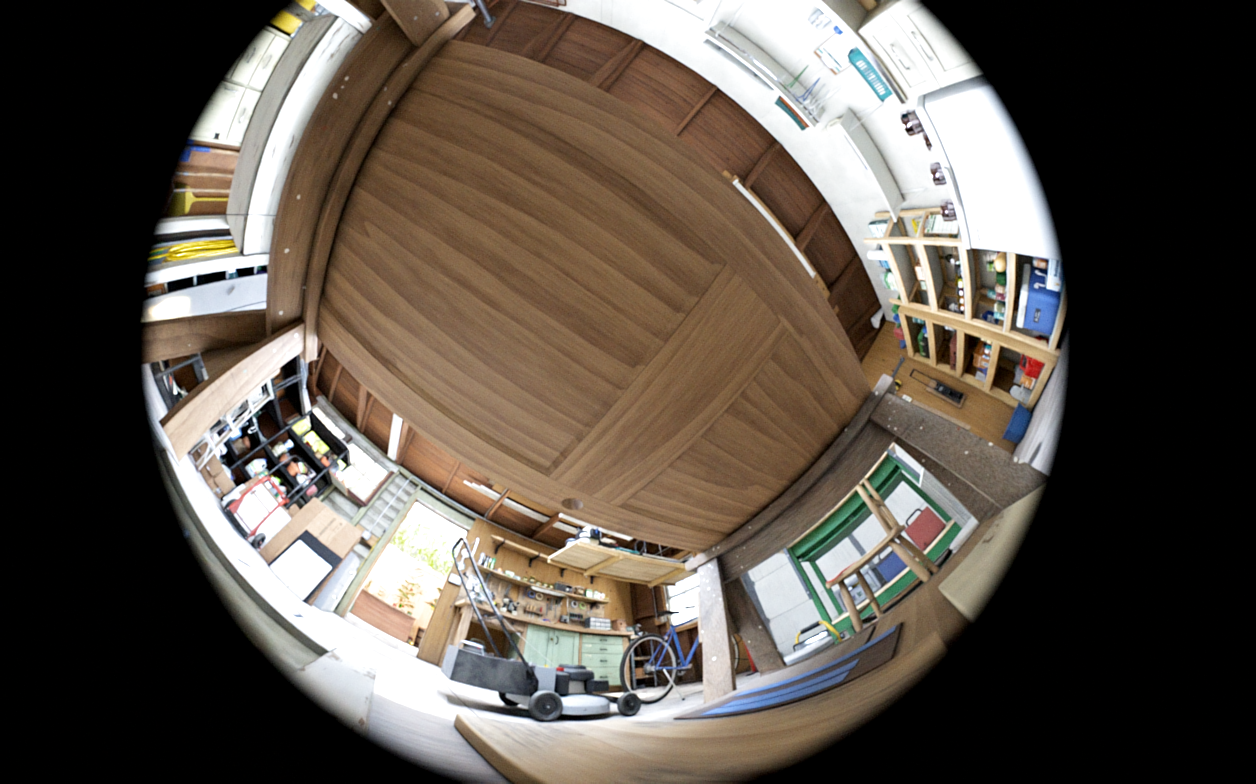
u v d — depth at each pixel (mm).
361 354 363
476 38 1201
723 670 195
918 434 232
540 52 1324
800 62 633
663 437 420
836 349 373
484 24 1085
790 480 507
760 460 468
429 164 273
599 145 273
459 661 411
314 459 1409
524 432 425
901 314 1335
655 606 2422
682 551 2943
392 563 2575
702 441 438
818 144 1173
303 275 258
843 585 378
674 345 365
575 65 1456
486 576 2147
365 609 1198
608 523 508
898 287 1219
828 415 439
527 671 504
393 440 2264
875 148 741
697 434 420
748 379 386
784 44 579
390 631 1170
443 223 308
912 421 262
